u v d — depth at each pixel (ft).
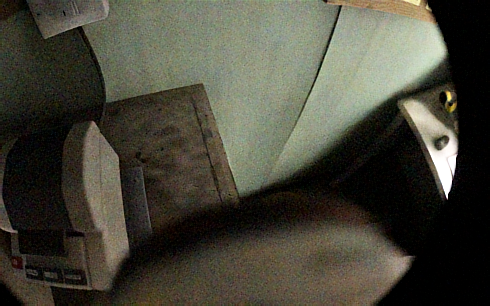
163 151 0.990
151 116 1.100
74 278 0.445
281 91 1.412
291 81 1.349
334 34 1.058
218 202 0.851
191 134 1.032
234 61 1.130
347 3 0.721
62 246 0.465
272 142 1.991
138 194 0.868
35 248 0.450
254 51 1.098
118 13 0.784
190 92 1.176
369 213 3.245
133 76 1.070
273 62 1.186
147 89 1.163
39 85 0.943
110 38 0.867
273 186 3.285
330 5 0.905
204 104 1.125
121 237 0.646
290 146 2.140
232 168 2.272
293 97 1.494
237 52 1.085
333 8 0.921
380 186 3.511
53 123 1.111
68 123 1.105
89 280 0.462
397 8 0.734
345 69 1.350
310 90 1.463
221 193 0.871
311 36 1.068
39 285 0.608
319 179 3.703
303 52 1.159
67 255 0.455
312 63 1.246
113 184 0.735
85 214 0.505
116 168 0.818
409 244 1.602
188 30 0.929
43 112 1.094
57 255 0.448
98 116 1.119
